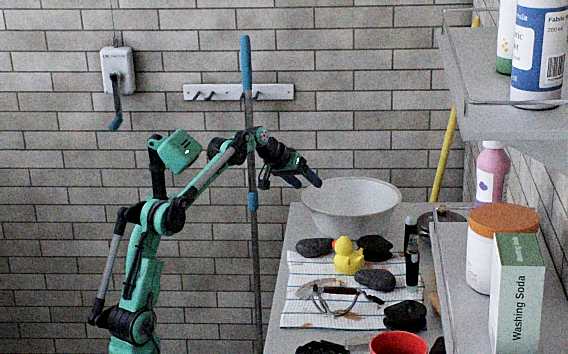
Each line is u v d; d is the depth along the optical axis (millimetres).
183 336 3408
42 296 3384
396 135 3041
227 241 3241
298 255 2330
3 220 3273
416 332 1998
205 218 3212
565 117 1177
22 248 3312
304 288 2171
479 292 1510
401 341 1822
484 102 1139
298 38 2939
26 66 3045
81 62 3025
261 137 1956
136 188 3187
